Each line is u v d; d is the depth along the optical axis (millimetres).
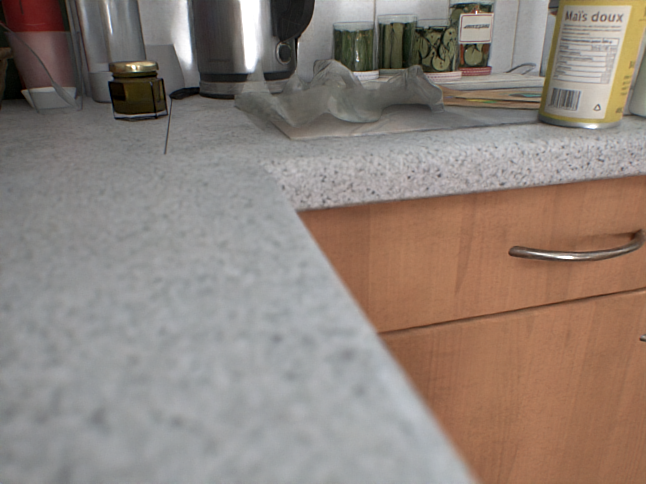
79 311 168
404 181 389
